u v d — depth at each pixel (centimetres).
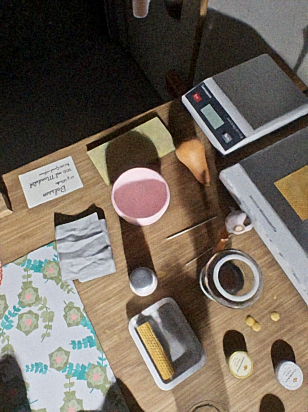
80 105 173.6
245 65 68.8
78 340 52.0
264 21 77.2
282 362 50.2
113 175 63.0
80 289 55.3
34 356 51.0
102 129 167.7
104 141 67.3
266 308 54.7
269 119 63.3
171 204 62.0
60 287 55.3
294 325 53.8
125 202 60.8
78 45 191.0
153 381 50.1
